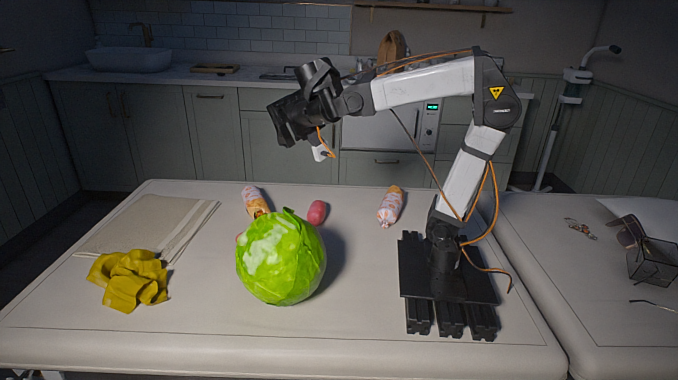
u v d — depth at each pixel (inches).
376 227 40.80
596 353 27.06
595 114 97.39
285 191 47.68
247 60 101.41
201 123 86.78
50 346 26.06
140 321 27.88
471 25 97.68
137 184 94.06
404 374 26.57
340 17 96.67
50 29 83.35
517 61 101.78
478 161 26.23
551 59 101.47
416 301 29.03
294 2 95.38
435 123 86.50
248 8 95.76
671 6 75.30
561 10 95.85
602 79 95.58
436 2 95.22
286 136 31.21
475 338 27.25
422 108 84.73
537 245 39.07
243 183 49.38
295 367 26.30
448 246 29.10
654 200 42.15
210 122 86.66
